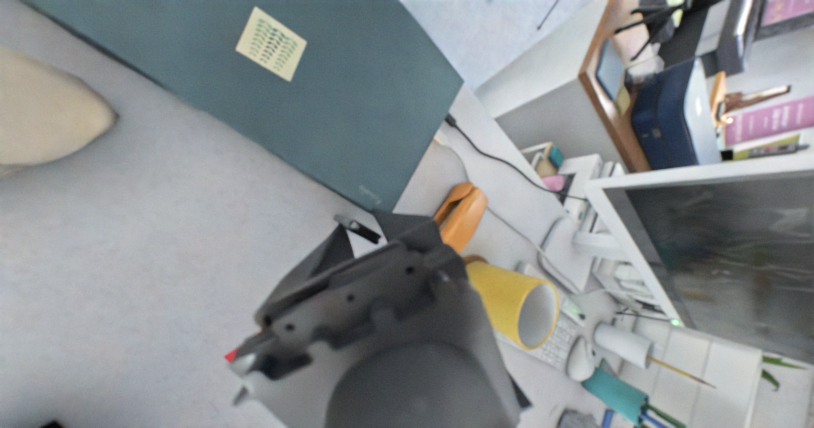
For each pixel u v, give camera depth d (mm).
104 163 139
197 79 141
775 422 973
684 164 859
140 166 147
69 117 109
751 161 134
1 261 125
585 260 430
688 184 156
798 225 145
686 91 691
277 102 162
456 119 267
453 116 265
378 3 190
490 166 302
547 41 904
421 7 1142
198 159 160
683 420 489
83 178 136
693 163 839
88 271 140
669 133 775
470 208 226
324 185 192
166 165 153
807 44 1426
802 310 214
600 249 364
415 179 247
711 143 893
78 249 138
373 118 197
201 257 166
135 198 147
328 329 57
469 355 61
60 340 137
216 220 168
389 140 206
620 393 433
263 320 66
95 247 141
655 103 746
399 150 212
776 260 177
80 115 113
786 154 1090
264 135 160
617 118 756
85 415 145
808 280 180
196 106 151
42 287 132
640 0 1544
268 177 181
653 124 770
